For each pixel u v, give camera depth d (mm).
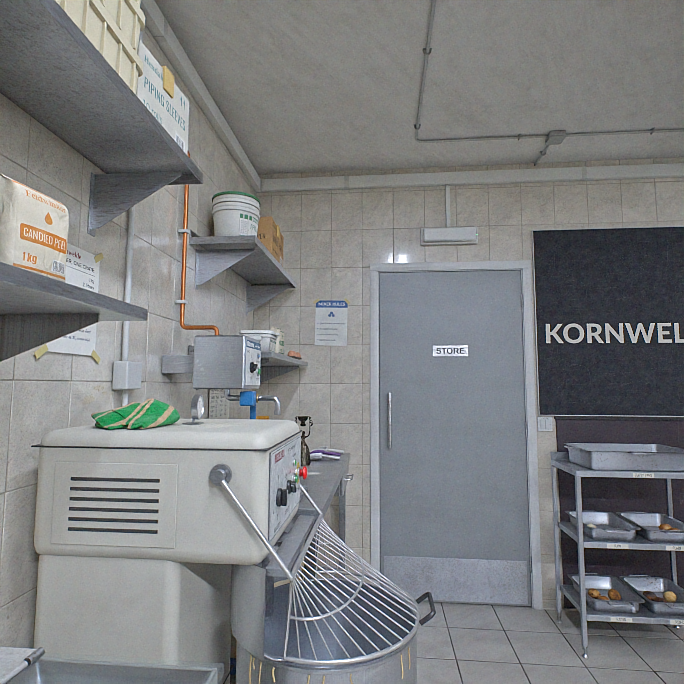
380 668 986
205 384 1694
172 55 1831
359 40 1926
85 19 881
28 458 1116
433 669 2147
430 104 2363
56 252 747
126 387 1447
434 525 2837
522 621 2587
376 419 2915
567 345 2837
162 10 1775
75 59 929
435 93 2273
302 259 3068
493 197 2986
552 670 2143
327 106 2383
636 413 2764
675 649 2317
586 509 2755
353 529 2879
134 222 1598
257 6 1754
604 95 2284
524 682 2056
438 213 3010
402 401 2924
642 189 2902
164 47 1788
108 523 1026
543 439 2822
